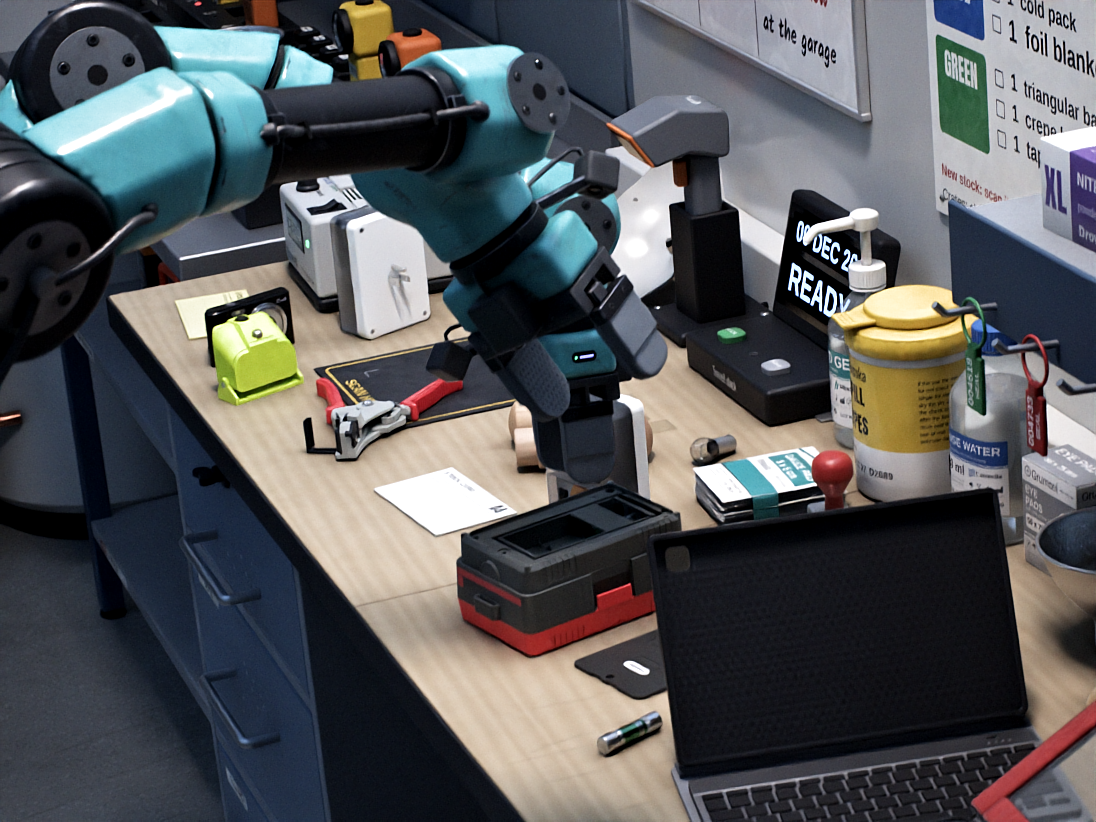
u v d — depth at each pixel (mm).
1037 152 2523
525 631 2368
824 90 2897
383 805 2974
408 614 2470
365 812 2969
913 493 2572
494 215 1948
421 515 2650
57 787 4135
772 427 2775
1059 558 2318
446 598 2492
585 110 3585
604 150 3550
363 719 2938
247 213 3456
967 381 2213
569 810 2143
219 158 1722
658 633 2390
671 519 2424
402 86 1840
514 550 2398
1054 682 2258
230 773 3411
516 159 1892
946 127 2675
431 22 4093
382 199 1957
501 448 2785
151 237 1709
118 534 4519
